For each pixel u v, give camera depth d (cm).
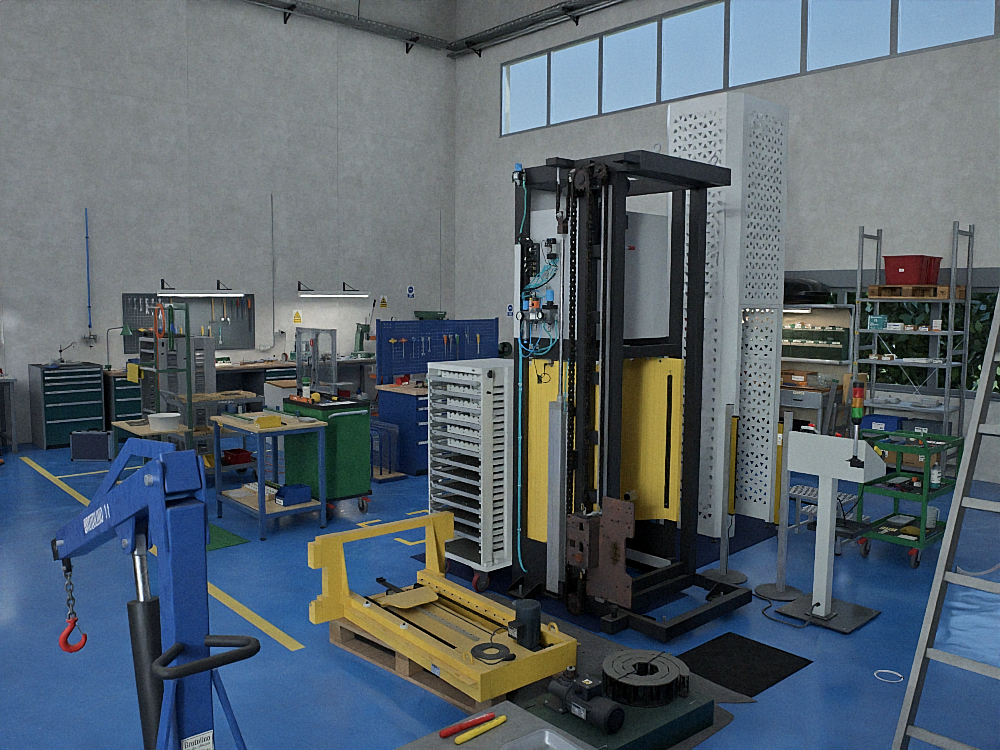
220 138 1148.0
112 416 1014.5
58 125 1004.9
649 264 496.1
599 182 434.3
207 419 846.0
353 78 1285.5
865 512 704.6
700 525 621.1
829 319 929.2
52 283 1015.0
